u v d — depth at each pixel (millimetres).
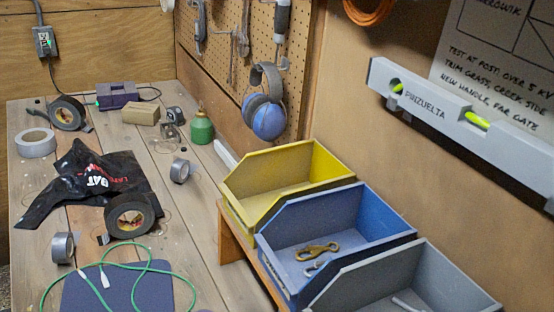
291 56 1018
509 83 572
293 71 1022
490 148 579
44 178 1345
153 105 1677
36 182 1326
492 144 575
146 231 1160
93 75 1916
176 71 2080
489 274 659
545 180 520
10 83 1784
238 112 1437
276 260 765
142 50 1958
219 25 1381
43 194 1257
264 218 839
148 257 1101
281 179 1025
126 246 1128
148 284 1019
